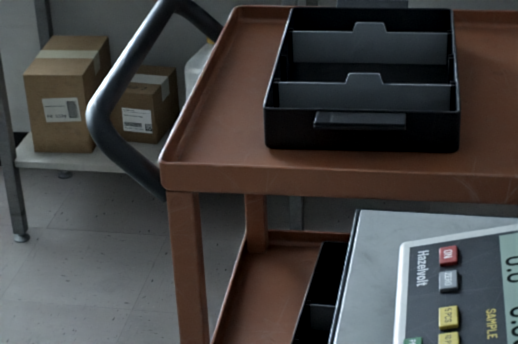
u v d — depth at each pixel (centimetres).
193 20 146.0
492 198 105.7
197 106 125.2
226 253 259.3
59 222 274.8
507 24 143.4
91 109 113.7
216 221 272.2
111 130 112.3
